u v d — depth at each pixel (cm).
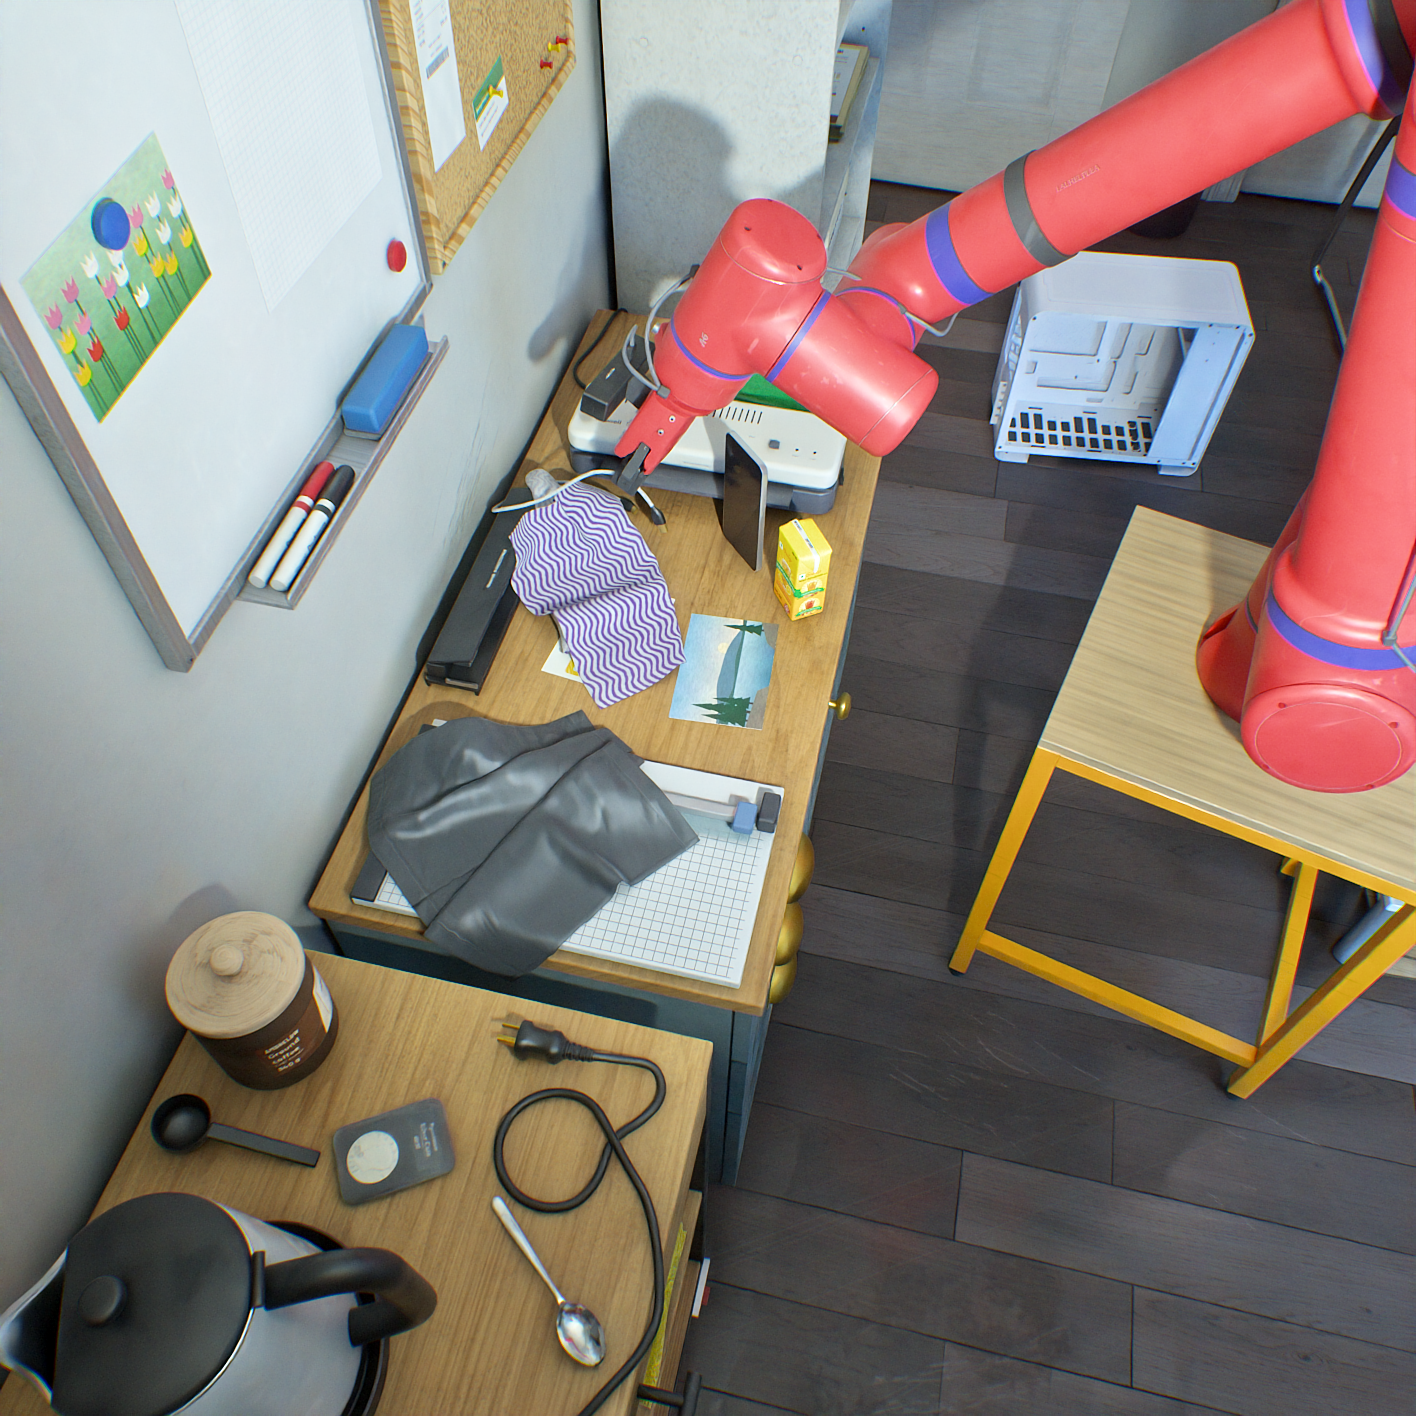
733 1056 122.2
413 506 125.2
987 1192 169.9
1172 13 297.8
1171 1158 173.0
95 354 71.3
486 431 142.2
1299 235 320.1
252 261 85.7
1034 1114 176.7
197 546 85.6
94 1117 88.5
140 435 77.0
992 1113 176.7
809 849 129.3
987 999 187.6
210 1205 67.5
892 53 306.1
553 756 120.3
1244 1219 168.0
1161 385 269.3
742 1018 113.9
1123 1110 177.2
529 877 113.8
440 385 126.2
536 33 130.9
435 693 130.0
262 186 85.0
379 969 99.7
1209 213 326.3
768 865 117.4
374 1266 67.6
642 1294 84.8
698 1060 95.2
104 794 82.3
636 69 154.6
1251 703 115.8
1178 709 141.5
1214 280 240.2
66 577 74.4
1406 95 87.5
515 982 119.7
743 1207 168.4
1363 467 95.1
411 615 130.2
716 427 146.2
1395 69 85.7
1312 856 132.3
